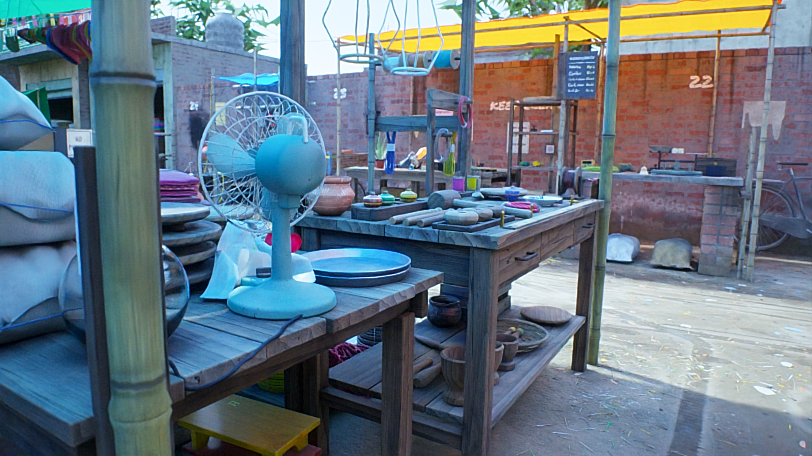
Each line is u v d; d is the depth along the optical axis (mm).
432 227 1385
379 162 6326
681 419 2014
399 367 1309
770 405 2123
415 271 1343
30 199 793
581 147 6634
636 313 3390
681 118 6012
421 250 1438
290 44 1560
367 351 1953
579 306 2431
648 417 2030
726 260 4429
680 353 2702
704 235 4500
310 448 1482
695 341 2881
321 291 1034
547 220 1633
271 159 921
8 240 778
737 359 2622
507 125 7099
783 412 2061
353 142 8433
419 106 7753
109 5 474
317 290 1033
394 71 1824
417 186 5951
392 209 1570
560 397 2200
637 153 6301
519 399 2178
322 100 8661
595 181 2362
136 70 488
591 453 1780
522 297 3731
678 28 5467
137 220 509
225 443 1493
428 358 1821
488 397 1389
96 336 566
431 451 1785
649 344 2823
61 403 608
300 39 1581
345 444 1817
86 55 3777
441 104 2396
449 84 7471
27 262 800
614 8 2296
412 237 1414
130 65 486
